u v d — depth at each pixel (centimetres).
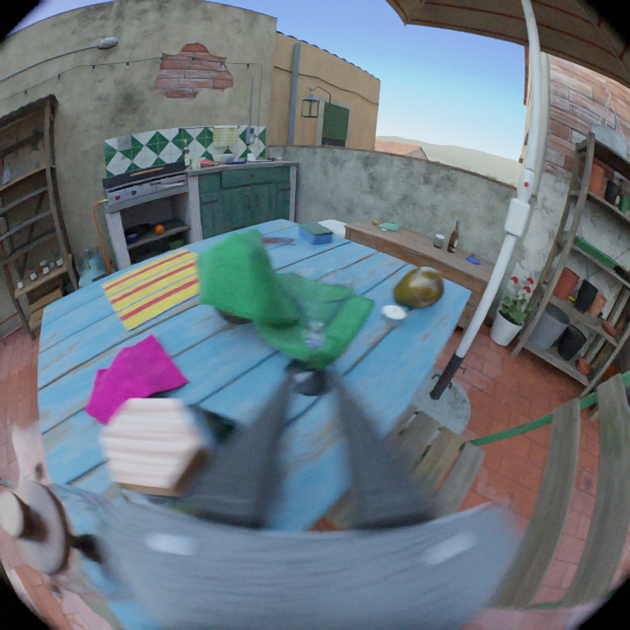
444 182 158.2
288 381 14.7
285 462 21.1
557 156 87.7
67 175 112.9
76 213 135.8
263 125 235.8
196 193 174.6
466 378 122.8
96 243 163.4
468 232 162.6
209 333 35.1
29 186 85.9
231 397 26.7
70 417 19.5
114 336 32.1
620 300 80.3
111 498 13.9
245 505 5.2
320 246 65.1
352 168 204.5
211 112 184.6
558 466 19.9
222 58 152.4
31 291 120.6
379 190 198.0
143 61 101.9
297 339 34.5
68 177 114.6
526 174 46.2
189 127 178.2
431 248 157.2
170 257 55.7
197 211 183.2
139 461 8.5
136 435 9.6
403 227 192.9
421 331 38.8
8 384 71.8
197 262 34.4
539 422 33.7
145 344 30.4
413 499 5.3
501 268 64.1
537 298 139.8
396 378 30.6
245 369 30.4
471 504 66.1
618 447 10.7
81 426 18.9
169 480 8.2
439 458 44.2
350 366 32.1
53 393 20.8
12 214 81.1
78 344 29.2
